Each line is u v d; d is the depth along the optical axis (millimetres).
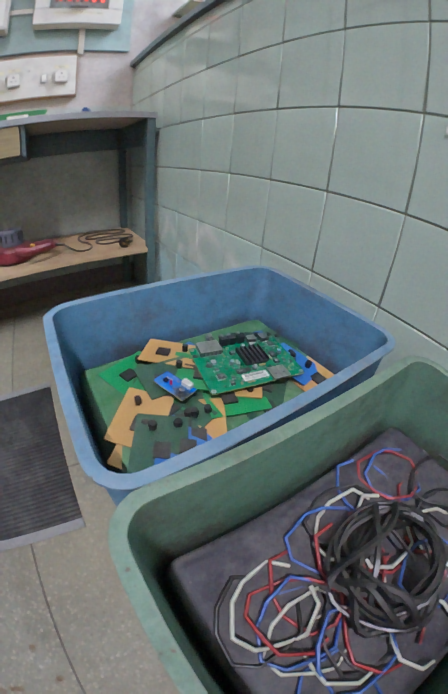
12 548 437
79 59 842
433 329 357
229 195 690
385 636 136
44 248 931
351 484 269
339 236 461
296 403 250
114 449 301
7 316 1199
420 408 332
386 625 129
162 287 442
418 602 130
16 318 1188
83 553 470
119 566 130
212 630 160
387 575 189
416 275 361
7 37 601
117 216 1372
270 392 390
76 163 1124
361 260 438
